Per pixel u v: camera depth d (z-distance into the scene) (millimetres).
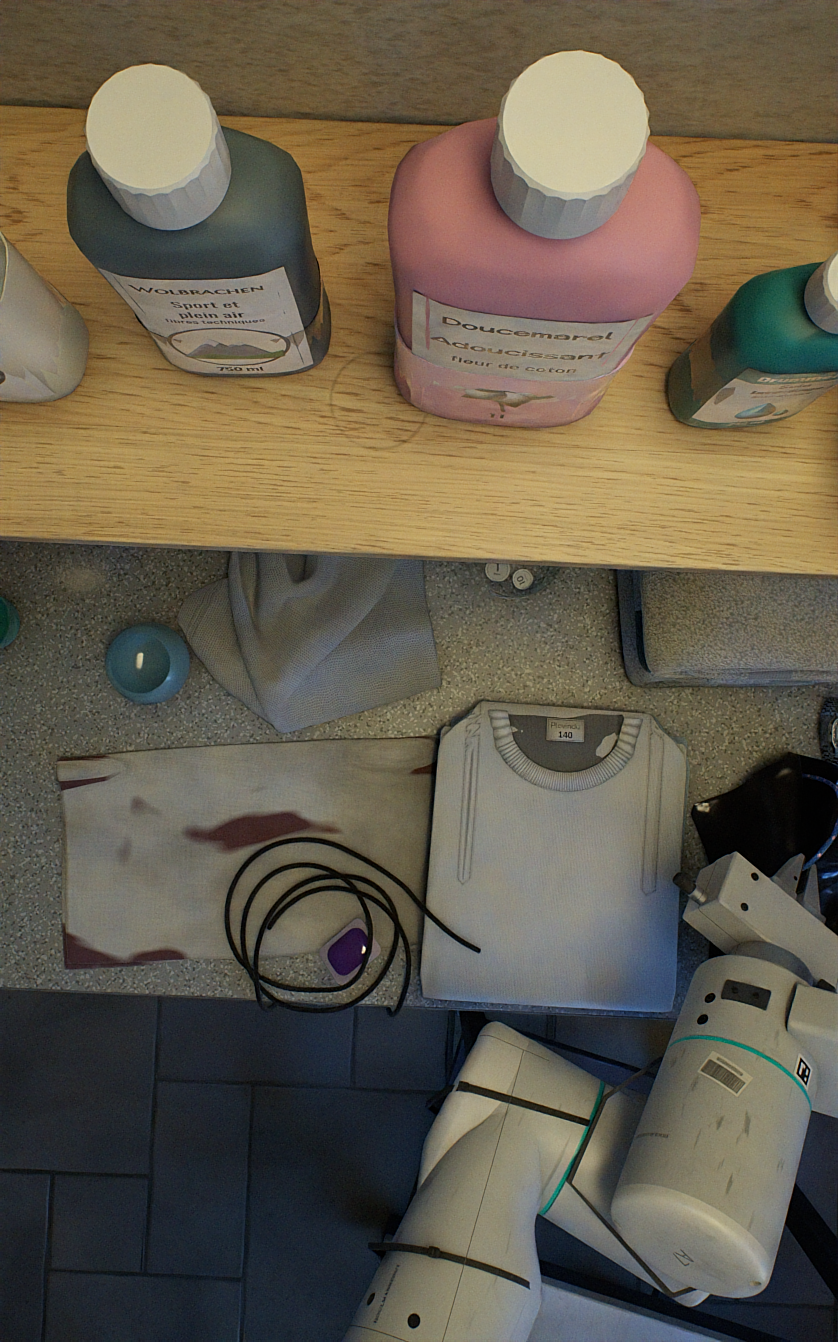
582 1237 731
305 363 570
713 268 593
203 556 1010
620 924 965
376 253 593
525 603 1009
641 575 889
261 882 996
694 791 1005
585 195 321
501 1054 755
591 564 593
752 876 798
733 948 794
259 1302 1881
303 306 496
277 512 590
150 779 1003
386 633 989
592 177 320
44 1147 1888
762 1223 623
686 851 1004
